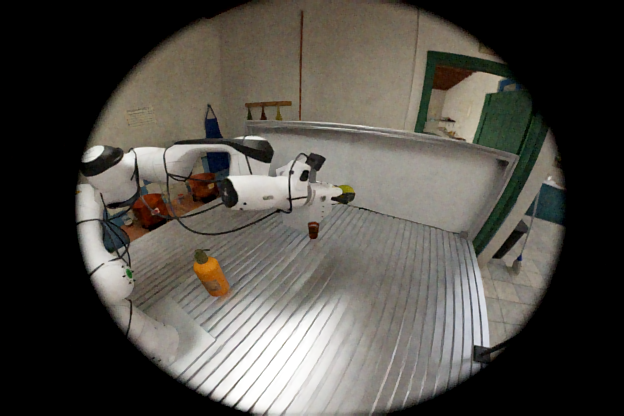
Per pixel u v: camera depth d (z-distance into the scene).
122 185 0.355
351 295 0.604
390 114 1.375
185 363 0.335
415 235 0.922
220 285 0.543
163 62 1.137
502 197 1.381
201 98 1.675
